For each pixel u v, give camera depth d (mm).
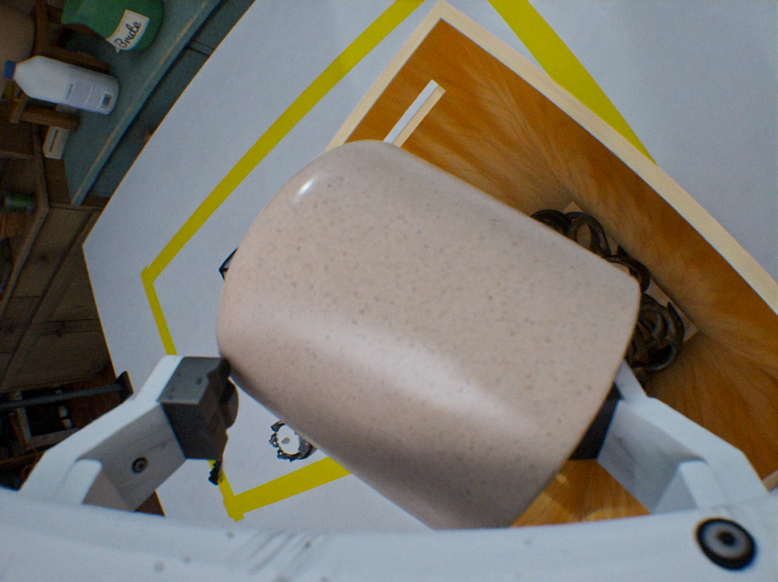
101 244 1096
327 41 684
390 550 50
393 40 620
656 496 77
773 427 205
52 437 2947
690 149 430
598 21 473
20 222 1301
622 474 84
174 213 905
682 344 409
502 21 534
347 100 664
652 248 294
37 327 1842
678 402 333
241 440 805
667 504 67
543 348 78
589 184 304
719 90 410
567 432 74
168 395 86
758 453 200
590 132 188
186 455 93
